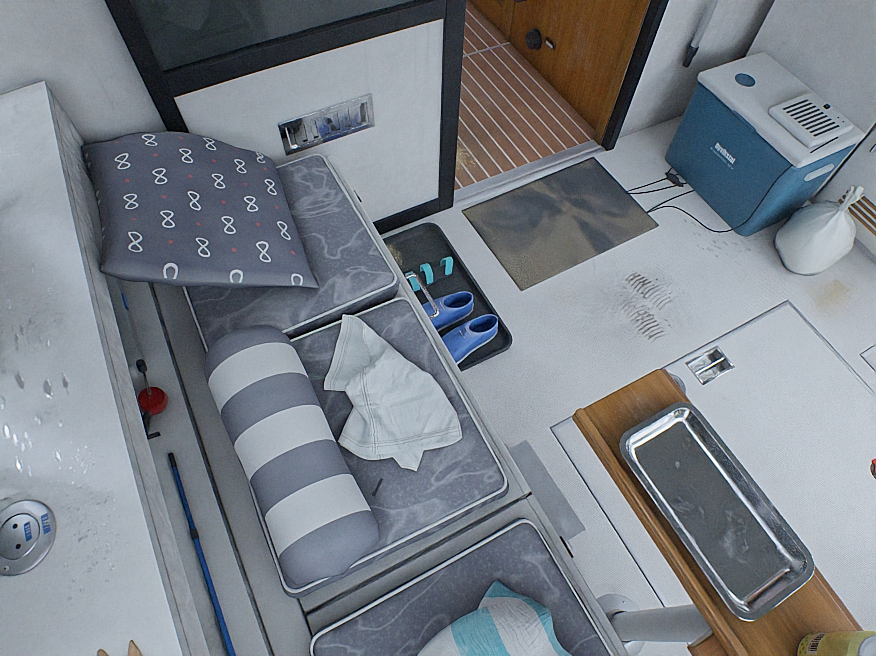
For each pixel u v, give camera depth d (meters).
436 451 0.960
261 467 0.836
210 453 1.020
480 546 0.899
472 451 0.969
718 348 1.653
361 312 1.114
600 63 1.934
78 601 0.572
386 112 1.439
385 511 0.913
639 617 1.073
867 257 1.844
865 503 1.427
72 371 0.706
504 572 0.873
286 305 1.115
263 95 1.230
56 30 0.947
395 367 1.016
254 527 0.957
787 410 1.557
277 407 0.869
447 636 0.756
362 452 0.946
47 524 0.605
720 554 0.702
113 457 0.651
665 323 1.694
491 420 1.528
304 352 1.062
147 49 1.020
